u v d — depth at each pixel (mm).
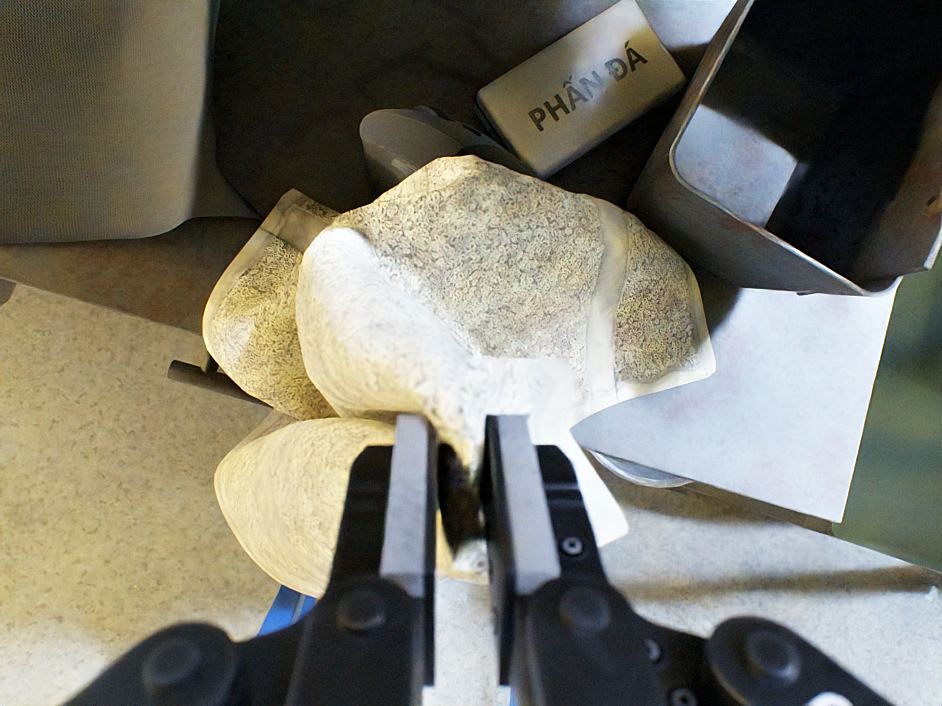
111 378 1087
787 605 1215
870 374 330
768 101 327
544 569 78
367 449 105
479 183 213
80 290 285
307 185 300
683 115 248
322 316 156
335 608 72
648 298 292
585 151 298
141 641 68
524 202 224
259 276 285
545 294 255
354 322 137
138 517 1081
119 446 1083
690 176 319
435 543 82
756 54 326
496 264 234
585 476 121
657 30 325
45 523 1063
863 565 1238
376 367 122
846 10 289
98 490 1075
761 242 242
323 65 303
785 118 327
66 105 282
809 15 299
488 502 104
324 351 152
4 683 1043
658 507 1193
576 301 268
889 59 299
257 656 72
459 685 1132
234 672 65
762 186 324
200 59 249
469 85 312
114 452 1081
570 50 296
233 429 1107
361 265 173
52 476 1068
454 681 1132
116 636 1067
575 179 316
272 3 302
